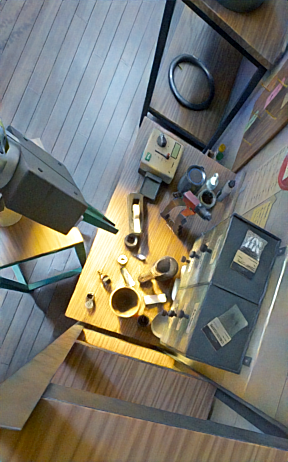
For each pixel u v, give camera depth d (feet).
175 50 5.605
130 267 3.149
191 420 0.924
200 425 0.903
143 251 3.199
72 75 5.569
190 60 5.667
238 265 1.992
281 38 3.901
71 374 1.729
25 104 5.280
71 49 5.557
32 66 5.316
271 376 1.686
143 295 3.210
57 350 1.263
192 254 2.300
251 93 4.702
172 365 3.220
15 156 0.950
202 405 2.068
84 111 5.670
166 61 5.541
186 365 2.726
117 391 1.835
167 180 3.078
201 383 2.061
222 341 1.951
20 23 5.239
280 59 3.860
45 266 5.453
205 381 2.080
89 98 5.691
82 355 1.750
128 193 3.122
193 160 3.405
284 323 1.752
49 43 5.416
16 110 5.231
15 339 5.288
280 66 3.745
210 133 5.930
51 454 0.685
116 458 0.744
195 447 0.829
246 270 2.032
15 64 5.217
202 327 1.910
